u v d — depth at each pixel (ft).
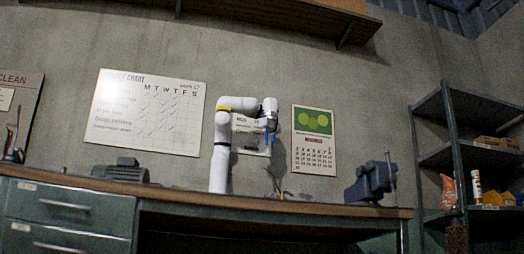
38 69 6.062
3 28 6.111
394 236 6.806
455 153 6.312
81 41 6.502
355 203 4.775
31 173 3.661
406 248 4.648
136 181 4.988
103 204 3.800
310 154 6.918
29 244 3.388
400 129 7.764
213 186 5.533
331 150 7.070
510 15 8.363
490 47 9.184
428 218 6.805
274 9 7.265
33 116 5.749
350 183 6.957
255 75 7.242
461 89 6.967
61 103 5.984
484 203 6.868
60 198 3.676
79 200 3.735
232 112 6.161
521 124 7.904
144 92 6.468
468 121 8.214
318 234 6.005
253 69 7.280
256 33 7.625
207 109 6.712
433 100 7.387
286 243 6.110
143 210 3.983
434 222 6.971
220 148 6.204
